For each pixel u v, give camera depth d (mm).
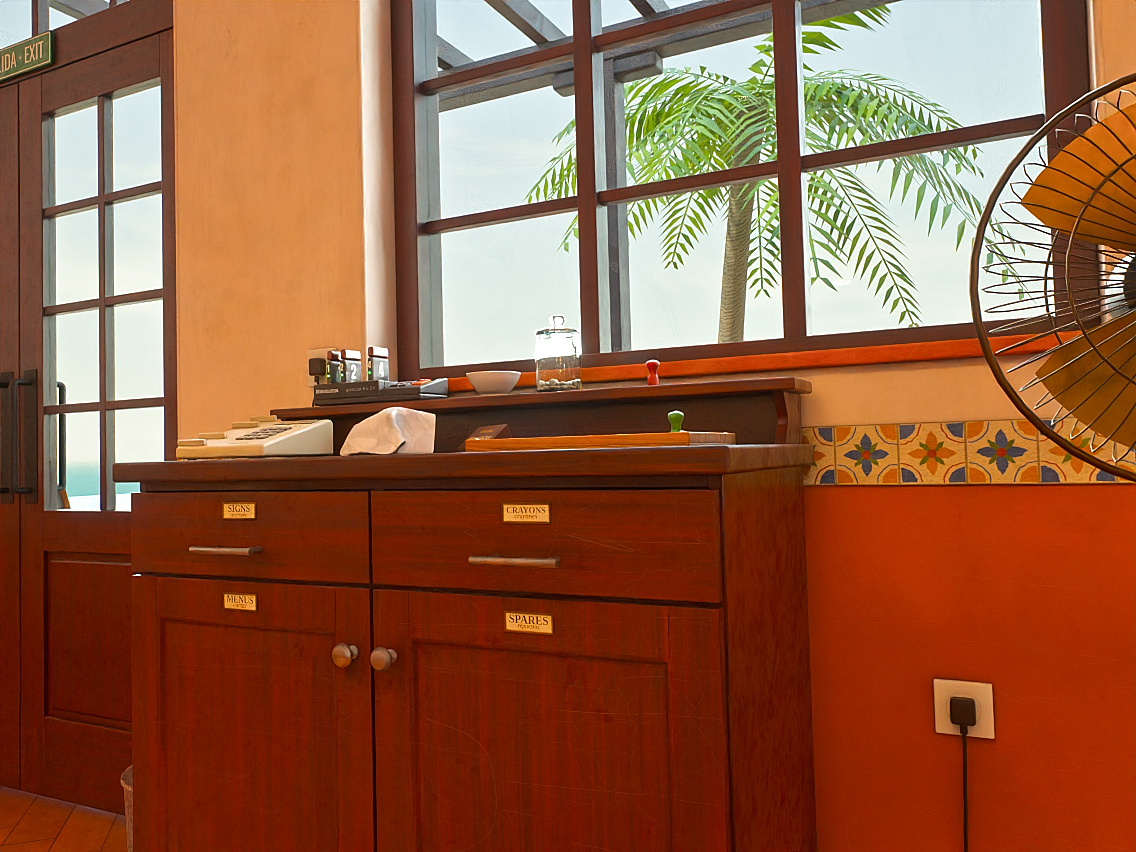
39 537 2591
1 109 2723
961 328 1493
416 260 2016
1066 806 1313
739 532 1122
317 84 2018
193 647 1450
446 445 1786
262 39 2101
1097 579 1301
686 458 1048
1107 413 858
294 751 1345
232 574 1412
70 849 2220
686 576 1066
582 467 1110
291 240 2044
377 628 1277
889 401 1439
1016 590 1349
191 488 1488
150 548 1501
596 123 1854
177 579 1469
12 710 2630
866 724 1444
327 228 1995
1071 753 1311
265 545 1381
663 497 1081
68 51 2579
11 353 2673
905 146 1573
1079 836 1305
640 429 1594
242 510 1404
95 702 2466
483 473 1177
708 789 1047
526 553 1167
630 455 1081
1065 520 1322
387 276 2018
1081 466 1311
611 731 1107
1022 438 1347
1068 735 1314
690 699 1060
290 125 2054
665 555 1078
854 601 1457
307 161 2027
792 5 1656
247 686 1393
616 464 1089
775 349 1636
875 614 1441
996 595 1361
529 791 1159
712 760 1046
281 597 1363
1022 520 1347
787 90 1657
